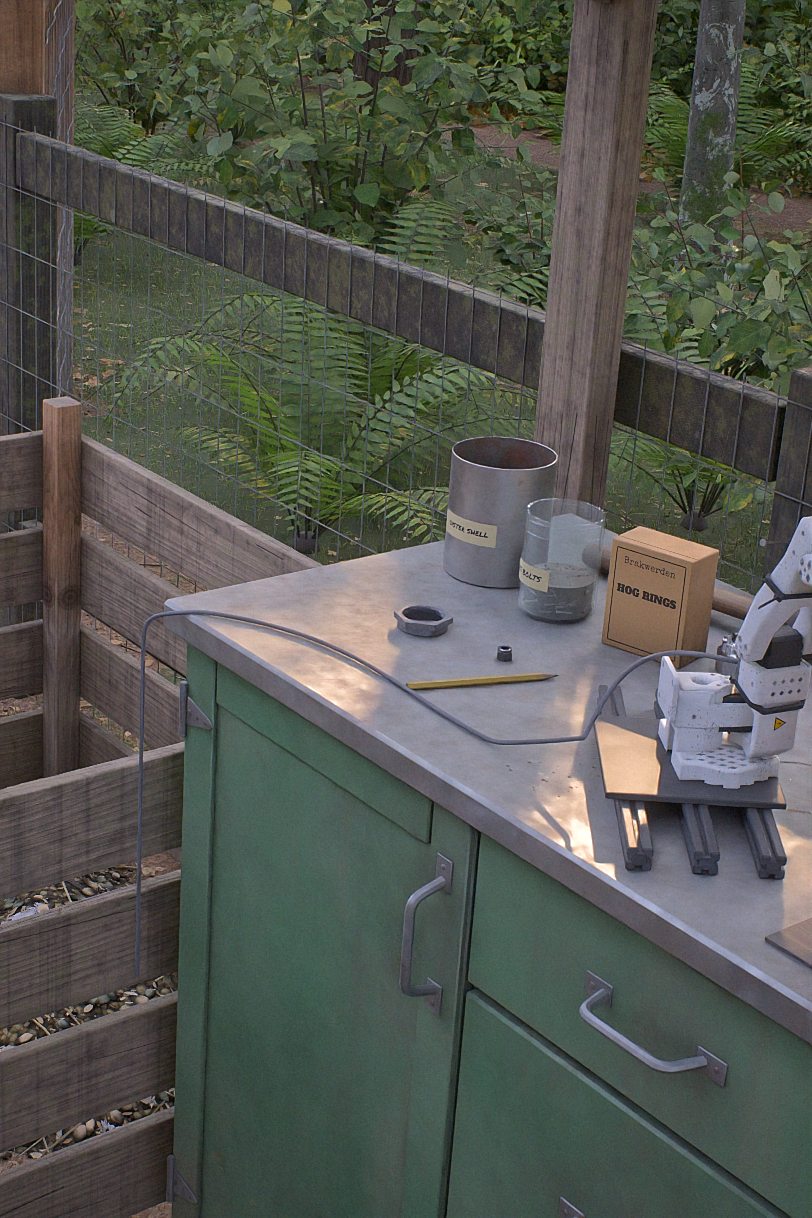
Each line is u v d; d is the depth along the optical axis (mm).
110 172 3197
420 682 1891
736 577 4613
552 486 2130
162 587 3093
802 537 1580
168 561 3063
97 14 8149
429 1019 1847
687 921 1538
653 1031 1615
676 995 1586
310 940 1994
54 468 3196
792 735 1692
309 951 1999
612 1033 1594
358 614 2049
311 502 4637
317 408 4627
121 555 3201
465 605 2089
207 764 2075
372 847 1879
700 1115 1590
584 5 2224
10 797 2121
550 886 1684
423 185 5939
